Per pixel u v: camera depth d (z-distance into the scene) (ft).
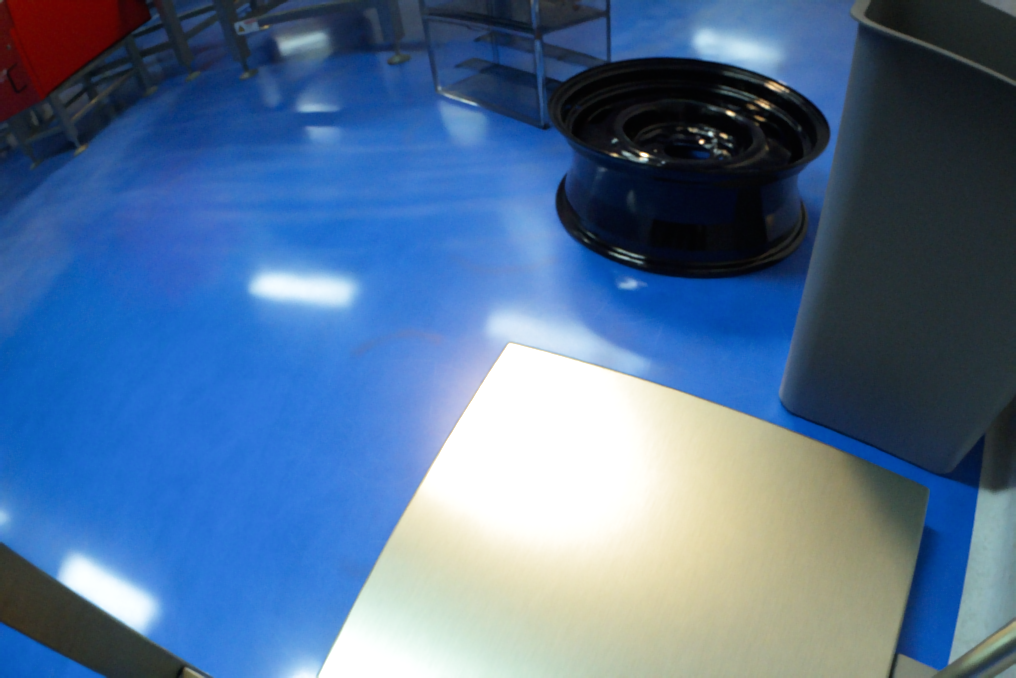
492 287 2.862
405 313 2.832
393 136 3.370
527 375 2.377
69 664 2.382
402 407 2.666
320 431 2.648
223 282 3.002
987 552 2.421
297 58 4.061
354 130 3.438
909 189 1.422
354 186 3.199
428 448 2.600
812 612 2.095
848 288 1.879
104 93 3.738
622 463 2.256
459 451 2.286
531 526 2.194
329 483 2.570
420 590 2.139
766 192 2.516
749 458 2.257
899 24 1.510
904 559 2.144
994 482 2.519
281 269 2.994
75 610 1.135
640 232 2.730
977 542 2.449
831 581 2.124
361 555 2.472
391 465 2.583
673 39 3.803
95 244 3.315
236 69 4.162
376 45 3.987
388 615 2.118
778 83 2.570
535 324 2.781
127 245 3.246
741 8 4.132
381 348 2.771
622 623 2.095
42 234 3.520
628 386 2.352
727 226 2.655
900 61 1.051
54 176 3.930
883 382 2.205
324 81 3.788
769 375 2.680
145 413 2.749
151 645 1.415
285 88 3.820
